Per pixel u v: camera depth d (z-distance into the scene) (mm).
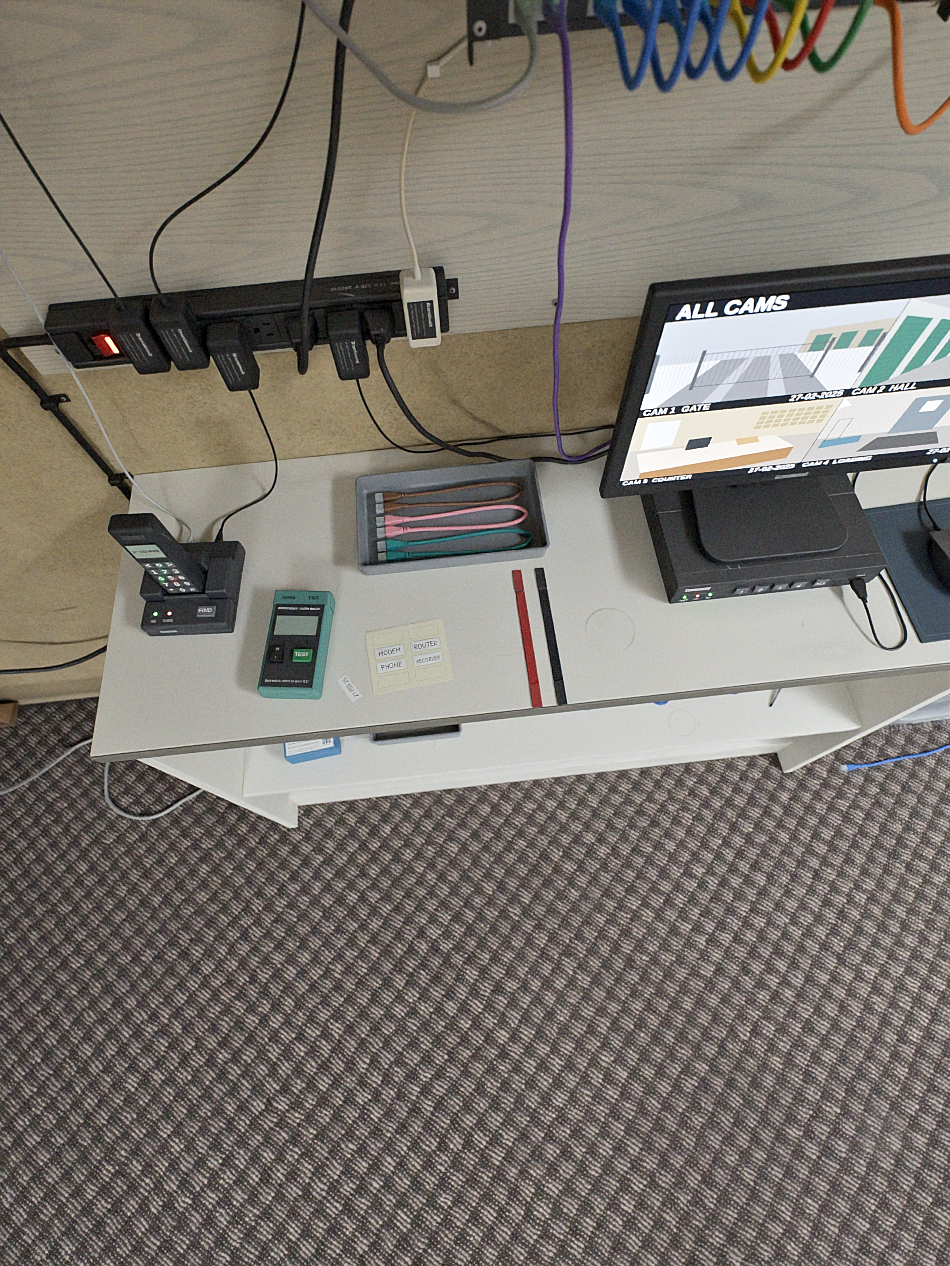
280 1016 1312
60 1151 1226
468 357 789
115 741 746
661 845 1431
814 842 1424
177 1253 1157
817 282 490
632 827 1450
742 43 369
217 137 532
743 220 645
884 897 1372
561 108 539
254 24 469
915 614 780
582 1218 1160
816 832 1433
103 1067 1283
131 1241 1166
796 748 1418
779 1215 1154
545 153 569
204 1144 1224
